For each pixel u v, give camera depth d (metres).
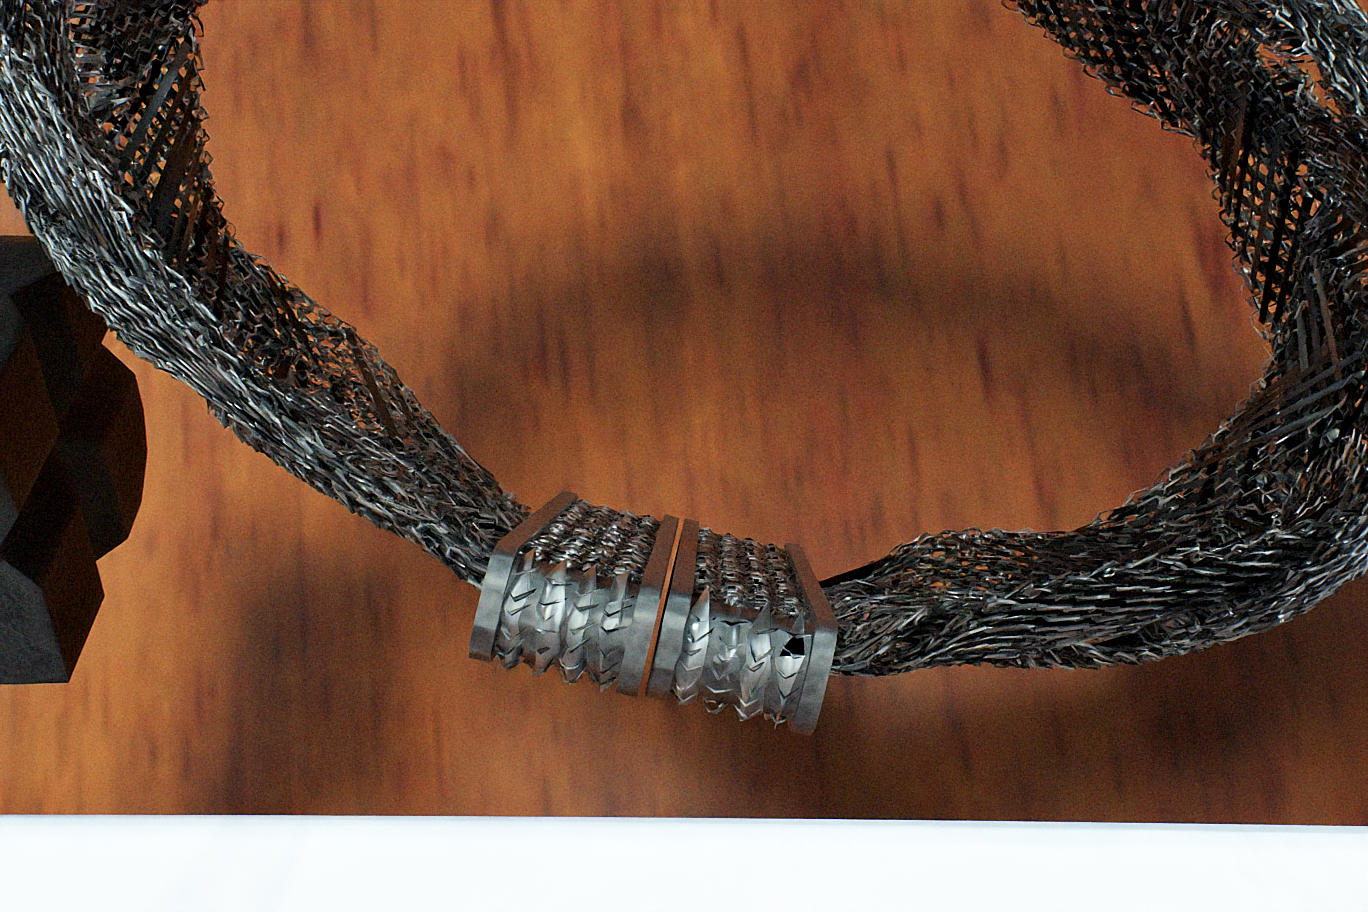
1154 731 0.140
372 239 0.159
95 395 0.102
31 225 0.086
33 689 0.151
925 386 0.150
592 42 0.162
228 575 0.152
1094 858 0.053
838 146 0.157
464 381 0.155
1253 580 0.082
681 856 0.054
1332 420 0.101
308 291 0.159
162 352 0.082
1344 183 0.099
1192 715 0.140
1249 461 0.104
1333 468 0.097
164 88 0.105
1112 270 0.151
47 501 0.095
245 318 0.104
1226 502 0.104
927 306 0.152
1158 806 0.138
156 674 0.150
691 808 0.142
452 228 0.159
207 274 0.101
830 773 0.142
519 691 0.147
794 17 0.161
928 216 0.154
